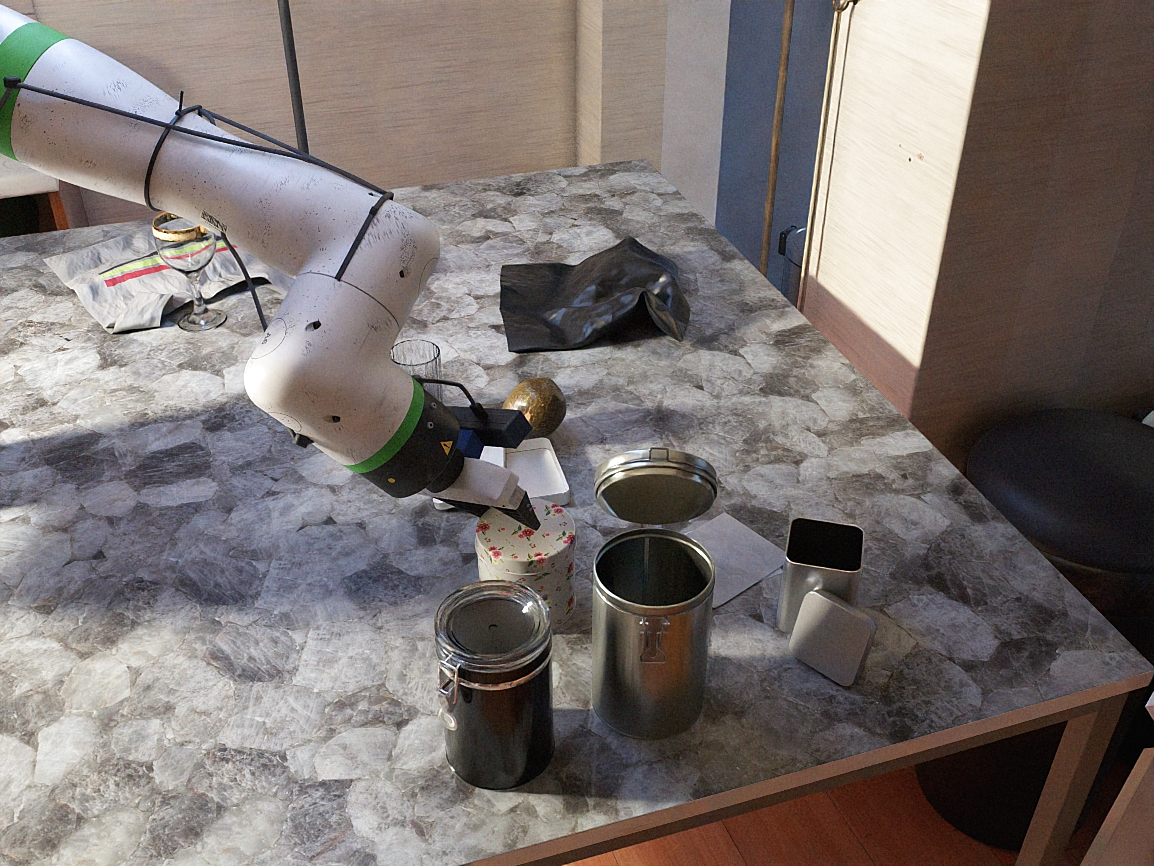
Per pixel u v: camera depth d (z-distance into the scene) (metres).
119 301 1.758
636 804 0.998
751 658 1.143
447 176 2.807
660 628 0.976
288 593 1.220
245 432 1.470
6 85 0.963
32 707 1.086
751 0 2.846
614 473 0.967
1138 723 2.002
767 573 1.246
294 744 1.052
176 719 1.075
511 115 2.782
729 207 3.156
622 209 2.056
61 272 1.834
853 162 1.739
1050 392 1.832
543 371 1.595
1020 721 1.102
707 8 2.643
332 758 1.038
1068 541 1.527
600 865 1.890
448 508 1.331
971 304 1.660
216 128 1.033
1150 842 1.306
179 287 1.782
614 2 2.555
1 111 0.984
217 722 1.073
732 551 1.276
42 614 1.191
